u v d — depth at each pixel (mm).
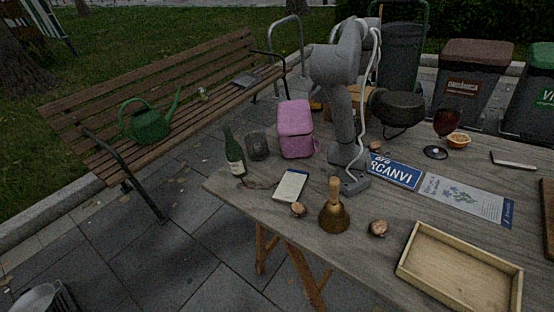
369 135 938
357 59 396
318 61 401
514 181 696
